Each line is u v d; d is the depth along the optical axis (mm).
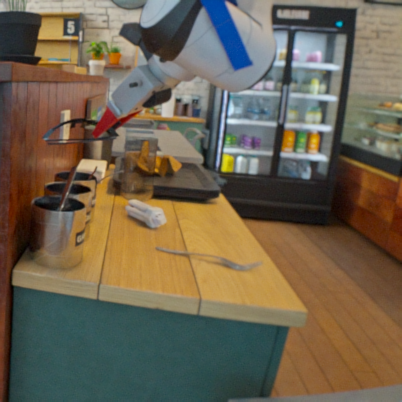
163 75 627
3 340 699
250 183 3587
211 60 472
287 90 3363
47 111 888
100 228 899
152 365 660
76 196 785
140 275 681
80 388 709
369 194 3148
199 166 1395
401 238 2642
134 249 789
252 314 585
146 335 654
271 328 591
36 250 712
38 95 790
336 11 3142
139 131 2355
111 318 667
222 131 3587
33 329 715
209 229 903
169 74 620
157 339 650
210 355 627
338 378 1556
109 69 4415
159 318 643
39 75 762
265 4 483
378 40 3569
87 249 785
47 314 701
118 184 1157
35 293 701
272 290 625
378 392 525
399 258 2634
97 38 4397
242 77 482
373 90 3662
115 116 692
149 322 649
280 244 3064
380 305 2110
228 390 628
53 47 4537
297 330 1931
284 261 2755
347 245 3022
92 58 4331
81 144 1588
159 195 1144
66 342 700
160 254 767
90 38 4420
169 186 1112
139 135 2109
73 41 4460
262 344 599
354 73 3691
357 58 3661
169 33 455
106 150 1455
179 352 642
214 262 732
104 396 697
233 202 3640
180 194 1109
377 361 1632
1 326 695
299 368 1645
